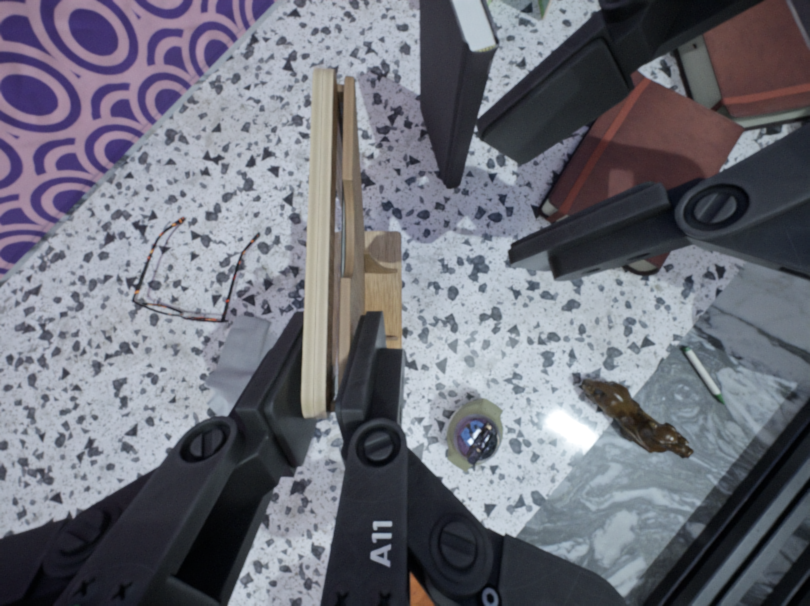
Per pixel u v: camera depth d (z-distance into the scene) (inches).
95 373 17.89
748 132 17.60
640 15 2.81
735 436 16.01
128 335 18.04
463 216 17.86
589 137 16.21
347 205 3.74
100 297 18.36
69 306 18.39
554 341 16.90
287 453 3.03
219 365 16.73
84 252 18.70
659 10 2.88
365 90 18.96
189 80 19.24
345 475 2.13
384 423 2.47
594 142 16.16
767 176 2.12
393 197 18.17
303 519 16.53
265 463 2.65
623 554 15.68
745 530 14.24
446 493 2.21
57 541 2.01
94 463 17.35
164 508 1.99
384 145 18.53
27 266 18.78
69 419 17.68
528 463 16.31
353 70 19.14
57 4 13.42
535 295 17.20
